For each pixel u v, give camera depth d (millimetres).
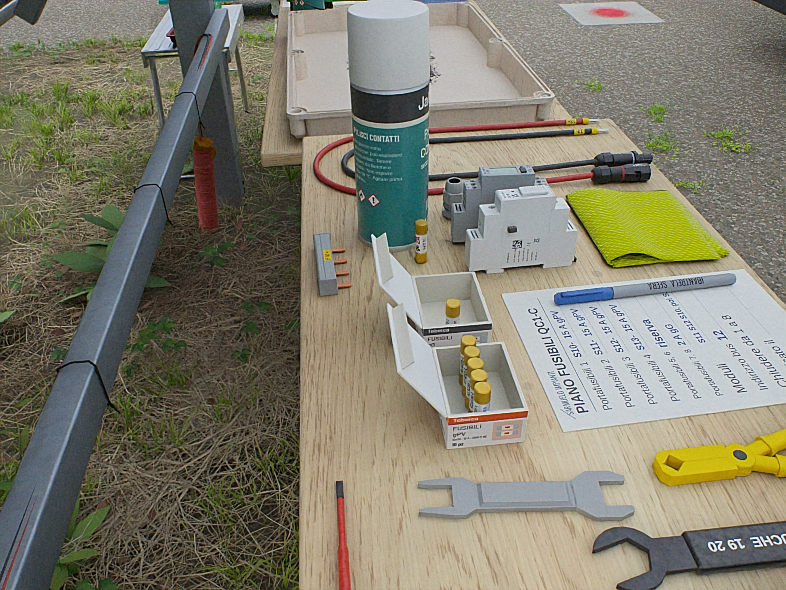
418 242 572
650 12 4422
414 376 392
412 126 536
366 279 566
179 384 1649
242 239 2243
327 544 366
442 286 526
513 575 349
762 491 386
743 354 480
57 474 656
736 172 2555
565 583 345
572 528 371
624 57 3684
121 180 2616
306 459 414
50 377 1723
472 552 360
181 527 1358
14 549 586
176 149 1274
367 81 514
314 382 468
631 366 473
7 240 2275
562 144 773
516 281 559
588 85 3340
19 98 3310
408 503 386
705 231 607
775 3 3247
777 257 2087
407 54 501
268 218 2351
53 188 2557
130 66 3756
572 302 528
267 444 1495
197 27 2050
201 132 2111
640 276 561
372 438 426
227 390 1636
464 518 377
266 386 1669
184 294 1950
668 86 3311
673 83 3344
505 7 4596
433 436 426
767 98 3163
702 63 3584
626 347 489
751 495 384
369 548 364
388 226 585
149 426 1570
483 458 411
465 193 577
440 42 1257
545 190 534
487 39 1199
